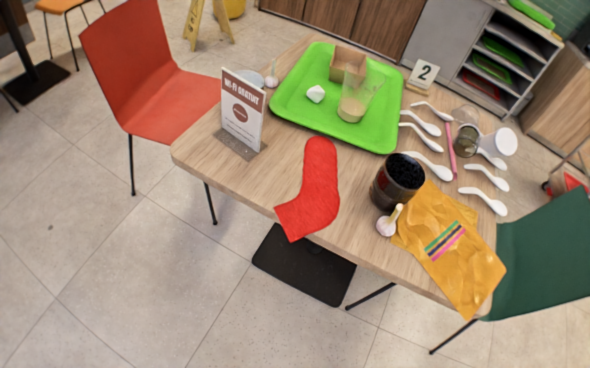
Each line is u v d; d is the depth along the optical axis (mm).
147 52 956
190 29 1988
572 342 1177
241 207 1329
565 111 1982
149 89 1003
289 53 830
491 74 2217
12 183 1098
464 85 2346
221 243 1203
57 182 1174
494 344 1130
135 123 919
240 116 528
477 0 1801
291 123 643
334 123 666
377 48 2468
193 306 1022
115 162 1320
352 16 2352
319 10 2435
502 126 2329
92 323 878
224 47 2128
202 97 1067
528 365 1078
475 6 1839
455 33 2059
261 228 1286
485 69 2204
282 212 500
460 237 544
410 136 705
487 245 546
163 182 1317
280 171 556
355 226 516
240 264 1166
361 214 534
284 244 1245
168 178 1336
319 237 489
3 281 842
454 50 2159
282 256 1210
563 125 2066
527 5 1950
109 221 1137
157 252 1113
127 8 792
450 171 642
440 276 483
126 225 1147
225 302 1060
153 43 966
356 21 2387
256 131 527
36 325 800
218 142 568
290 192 532
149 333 920
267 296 1110
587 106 1844
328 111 689
